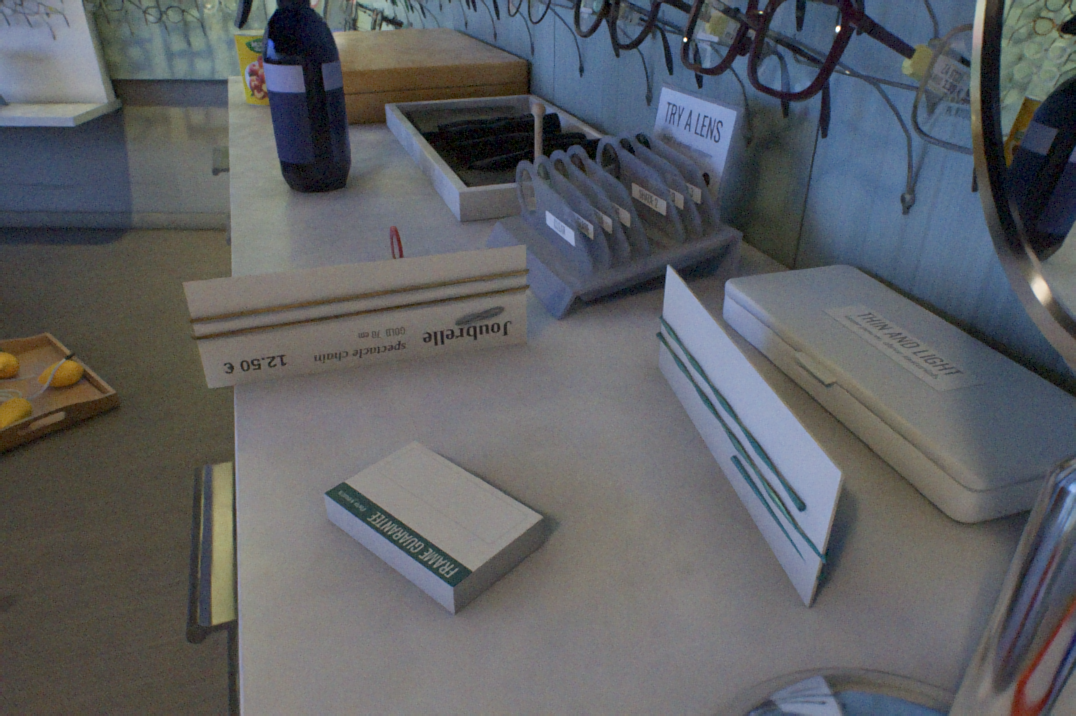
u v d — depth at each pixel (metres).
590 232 0.553
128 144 2.750
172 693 1.139
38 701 1.127
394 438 0.406
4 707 1.118
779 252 0.628
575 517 0.352
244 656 0.285
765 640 0.292
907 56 0.360
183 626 1.248
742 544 0.337
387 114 1.028
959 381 0.400
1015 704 0.165
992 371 0.410
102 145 2.754
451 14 1.480
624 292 0.570
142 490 1.549
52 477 1.585
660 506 0.359
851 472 0.382
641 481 0.375
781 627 0.297
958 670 0.280
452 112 1.019
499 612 0.303
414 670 0.279
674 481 0.375
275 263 0.618
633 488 0.370
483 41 1.311
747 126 0.635
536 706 0.267
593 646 0.289
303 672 0.279
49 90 2.566
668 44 0.702
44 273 2.518
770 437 0.326
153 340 2.112
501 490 0.369
